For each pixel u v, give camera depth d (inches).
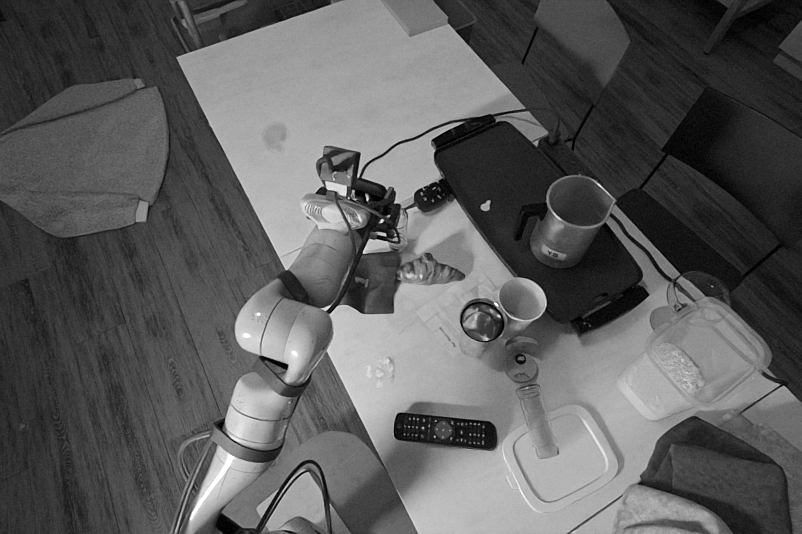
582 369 39.51
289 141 50.72
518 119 52.22
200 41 59.18
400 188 47.98
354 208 25.07
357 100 53.48
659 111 92.66
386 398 38.37
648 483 35.00
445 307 41.97
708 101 51.72
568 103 93.59
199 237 79.48
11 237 79.38
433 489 35.37
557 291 40.48
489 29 103.54
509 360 39.01
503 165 46.71
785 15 104.97
